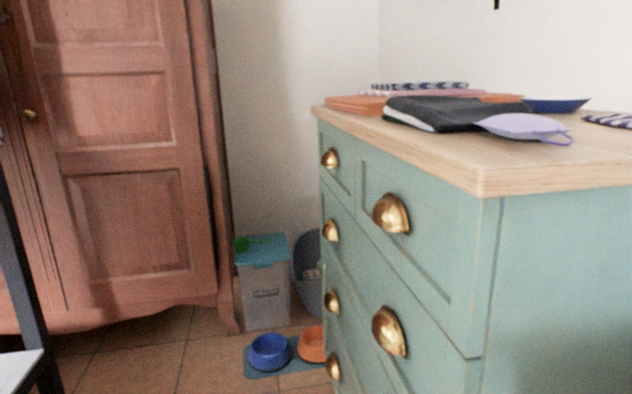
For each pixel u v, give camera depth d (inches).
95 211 49.42
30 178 46.71
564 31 30.42
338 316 39.59
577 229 13.39
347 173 31.02
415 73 57.47
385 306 22.85
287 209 78.61
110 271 52.11
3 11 41.58
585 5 28.40
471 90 30.84
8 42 42.51
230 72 69.22
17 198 47.24
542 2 32.39
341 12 69.68
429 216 17.01
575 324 14.68
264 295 58.35
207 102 48.89
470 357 14.32
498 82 38.83
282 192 77.39
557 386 15.48
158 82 46.57
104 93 45.72
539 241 13.25
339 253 36.59
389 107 22.32
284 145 74.75
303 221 80.00
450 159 13.17
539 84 33.45
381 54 70.88
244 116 71.84
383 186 22.70
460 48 45.10
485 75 40.84
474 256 13.14
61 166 47.11
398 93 29.62
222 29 66.99
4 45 42.52
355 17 70.36
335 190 34.62
